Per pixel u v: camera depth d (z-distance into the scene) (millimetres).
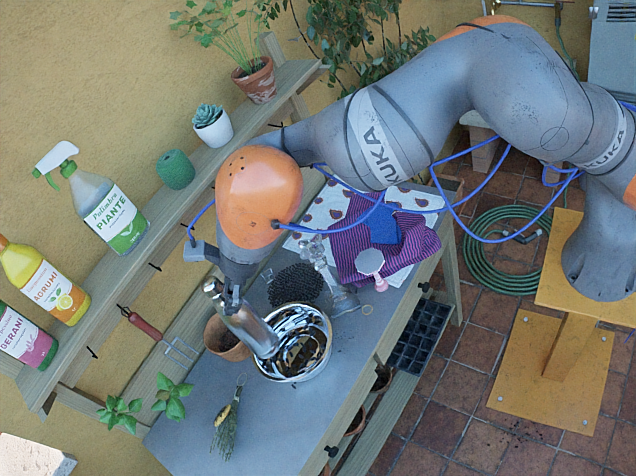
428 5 1819
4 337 573
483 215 2130
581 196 1979
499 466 1356
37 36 599
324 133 498
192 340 1110
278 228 553
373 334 997
